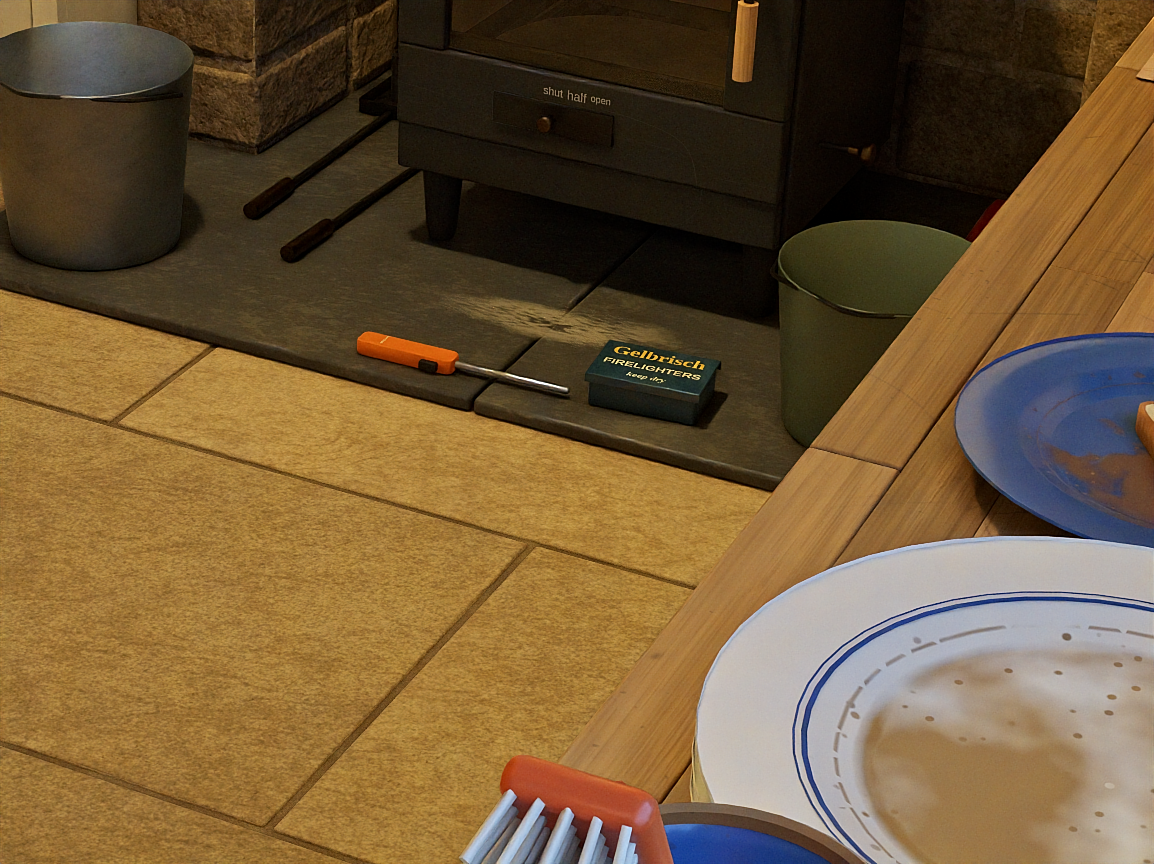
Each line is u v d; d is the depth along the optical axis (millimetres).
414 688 2516
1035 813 827
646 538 2781
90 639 2564
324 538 2750
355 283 3244
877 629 902
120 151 3154
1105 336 1160
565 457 2926
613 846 500
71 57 3334
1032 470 1054
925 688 887
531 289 3253
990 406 1099
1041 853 810
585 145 3153
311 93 3673
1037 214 1314
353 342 3104
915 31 3511
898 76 3558
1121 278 1252
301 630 2595
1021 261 1264
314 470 2873
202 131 3596
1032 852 810
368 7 3782
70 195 3175
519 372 3057
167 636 2575
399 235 3375
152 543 2725
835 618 905
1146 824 826
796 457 2910
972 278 1244
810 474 1071
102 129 3129
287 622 2607
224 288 3214
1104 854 811
